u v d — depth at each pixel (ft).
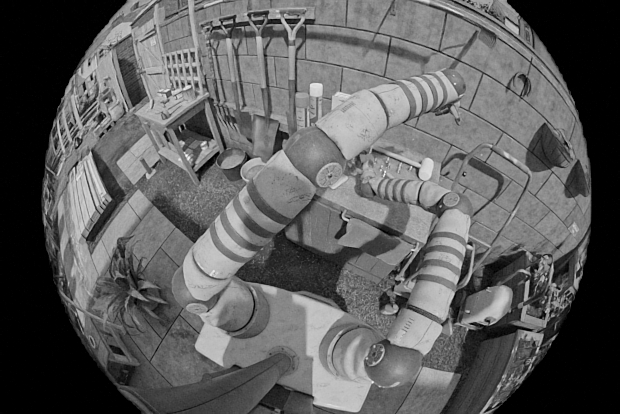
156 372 2.817
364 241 3.017
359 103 0.978
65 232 4.549
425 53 2.313
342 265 4.736
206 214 5.724
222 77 4.596
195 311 1.256
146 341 3.304
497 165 2.839
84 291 3.414
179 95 4.968
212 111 5.908
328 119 1.010
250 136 5.385
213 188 6.292
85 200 4.733
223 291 1.537
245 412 0.360
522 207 2.933
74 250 4.216
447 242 1.329
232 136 6.399
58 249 3.674
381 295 4.518
